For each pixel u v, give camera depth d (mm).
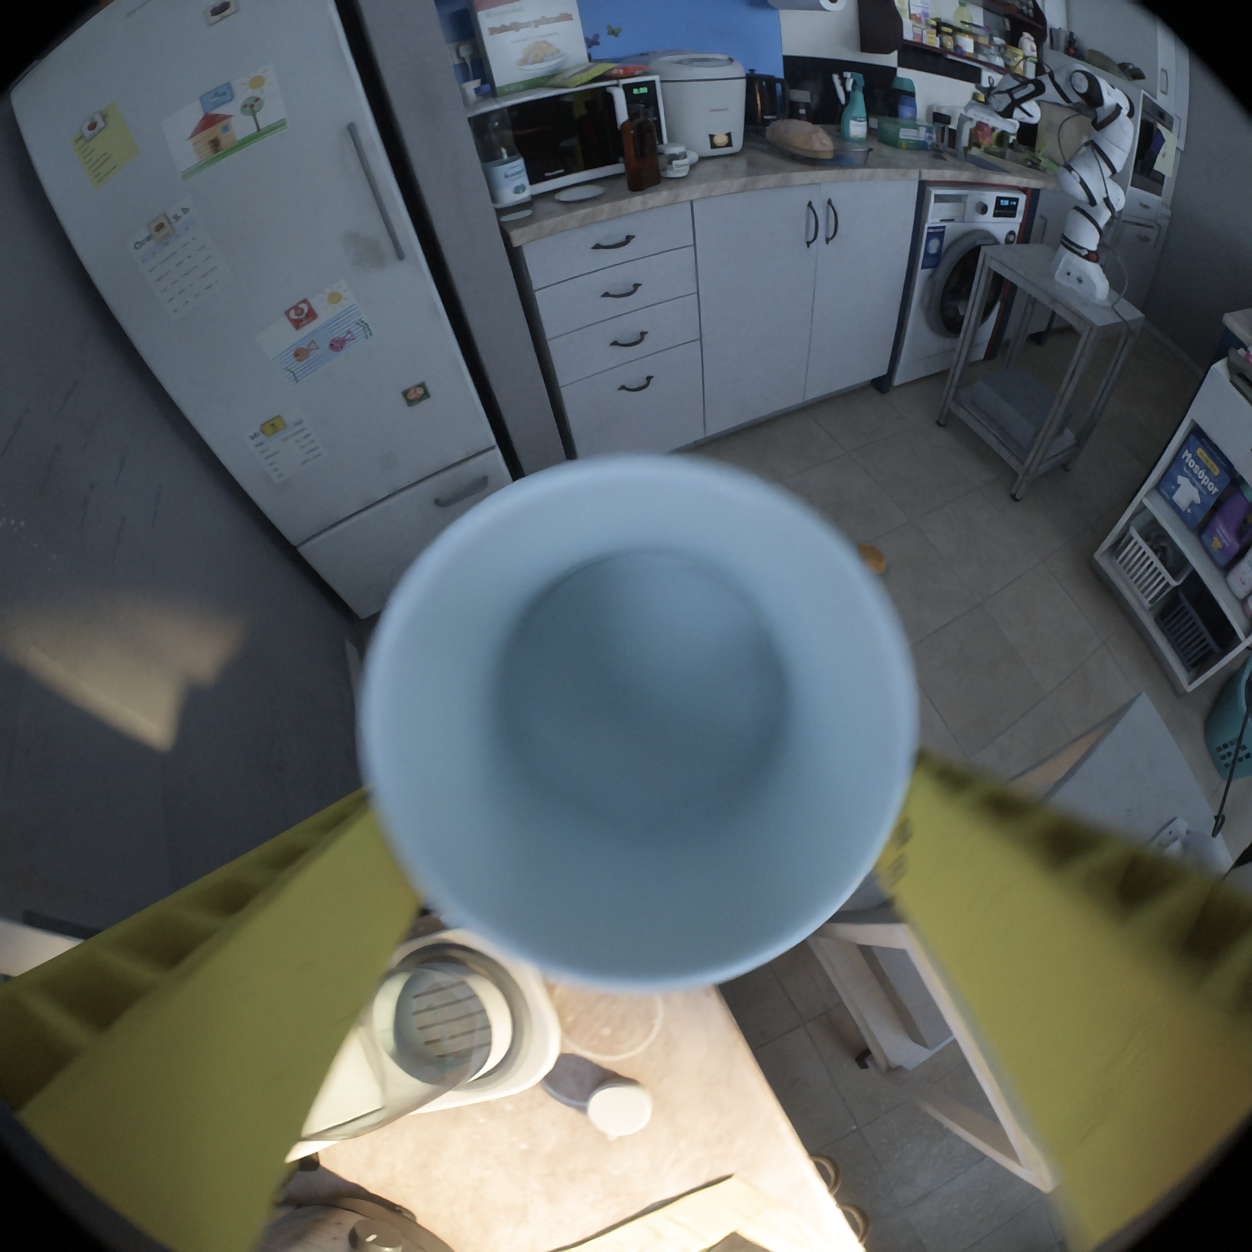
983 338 1787
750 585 103
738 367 1504
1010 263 1064
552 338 1214
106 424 651
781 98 1241
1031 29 763
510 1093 277
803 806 90
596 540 96
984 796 59
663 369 1413
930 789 65
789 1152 247
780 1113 268
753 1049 946
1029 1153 229
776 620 106
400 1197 242
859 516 1585
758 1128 262
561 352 1251
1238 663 1073
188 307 698
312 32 400
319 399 1004
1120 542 1290
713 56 886
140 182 451
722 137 1044
